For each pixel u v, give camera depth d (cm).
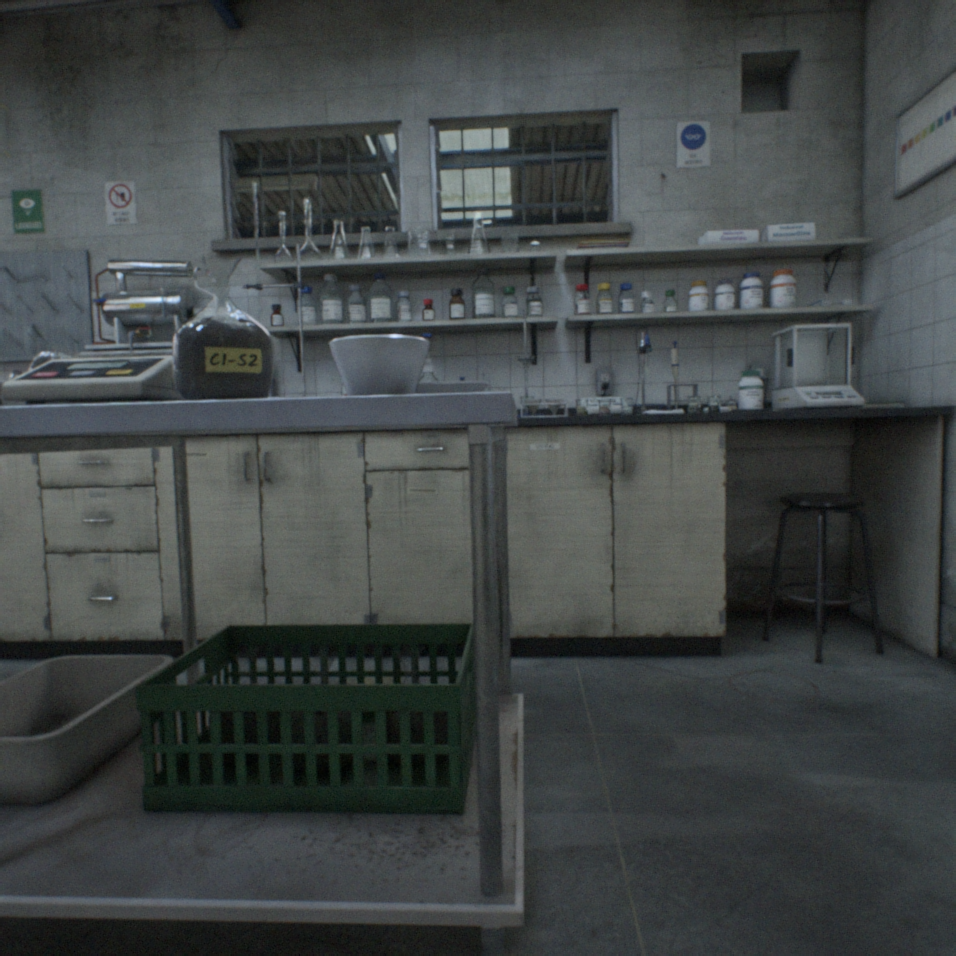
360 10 301.6
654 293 302.5
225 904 84.3
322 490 251.7
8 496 259.3
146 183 313.2
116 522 257.5
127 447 129.2
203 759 120.3
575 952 111.6
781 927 115.9
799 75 293.7
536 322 288.4
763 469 306.0
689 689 221.4
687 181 298.6
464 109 302.1
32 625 262.7
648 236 301.4
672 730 191.9
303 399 78.6
